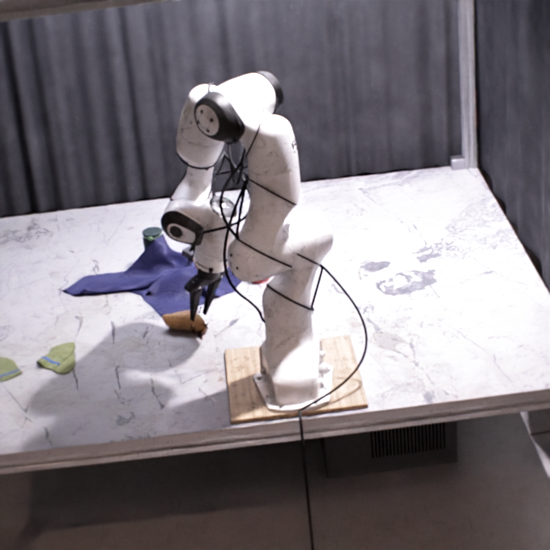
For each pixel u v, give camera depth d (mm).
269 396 2849
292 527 3276
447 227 3582
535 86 3149
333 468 3435
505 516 3233
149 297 3354
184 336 3166
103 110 3809
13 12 2333
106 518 3375
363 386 2869
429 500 3324
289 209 2691
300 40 3757
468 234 3531
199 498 3421
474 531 3192
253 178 2672
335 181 3940
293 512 3332
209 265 2986
